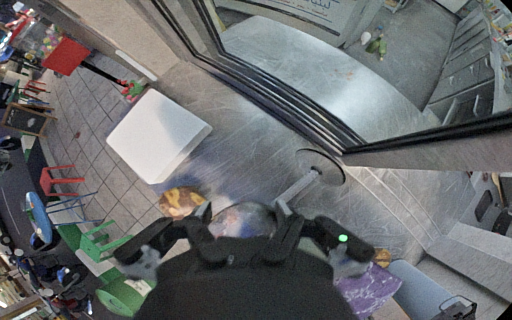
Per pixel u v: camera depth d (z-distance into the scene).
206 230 0.093
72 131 1.572
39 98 1.861
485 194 0.246
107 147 1.459
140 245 0.076
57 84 1.758
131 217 1.387
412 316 0.085
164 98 0.288
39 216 0.730
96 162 1.474
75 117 1.579
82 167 1.508
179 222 0.118
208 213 0.147
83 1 0.078
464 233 0.181
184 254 0.074
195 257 0.072
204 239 0.083
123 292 0.754
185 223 0.109
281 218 0.136
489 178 0.255
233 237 0.096
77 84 1.636
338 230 0.094
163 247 0.100
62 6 0.062
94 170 1.475
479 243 0.123
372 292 0.102
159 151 0.283
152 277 0.061
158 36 0.232
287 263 0.068
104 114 1.495
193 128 0.274
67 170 1.556
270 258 0.064
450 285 0.110
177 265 0.064
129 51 0.221
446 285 0.118
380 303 0.101
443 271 0.155
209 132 0.306
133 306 0.695
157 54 0.273
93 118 1.519
